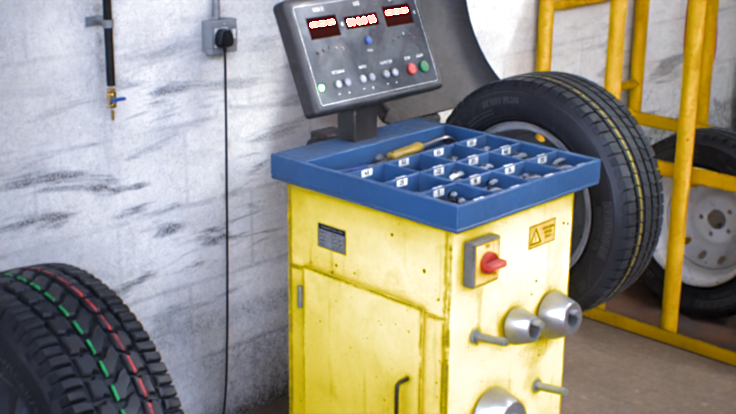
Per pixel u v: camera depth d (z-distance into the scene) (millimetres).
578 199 3230
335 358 2916
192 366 3478
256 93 3429
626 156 2995
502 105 3152
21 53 2878
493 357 2805
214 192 3397
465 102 3250
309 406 3021
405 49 3030
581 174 2835
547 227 2848
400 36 3027
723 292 4274
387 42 2993
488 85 3192
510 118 3158
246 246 3528
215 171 3383
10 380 2440
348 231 2810
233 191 3446
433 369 2716
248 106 3418
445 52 3740
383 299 2761
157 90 3183
